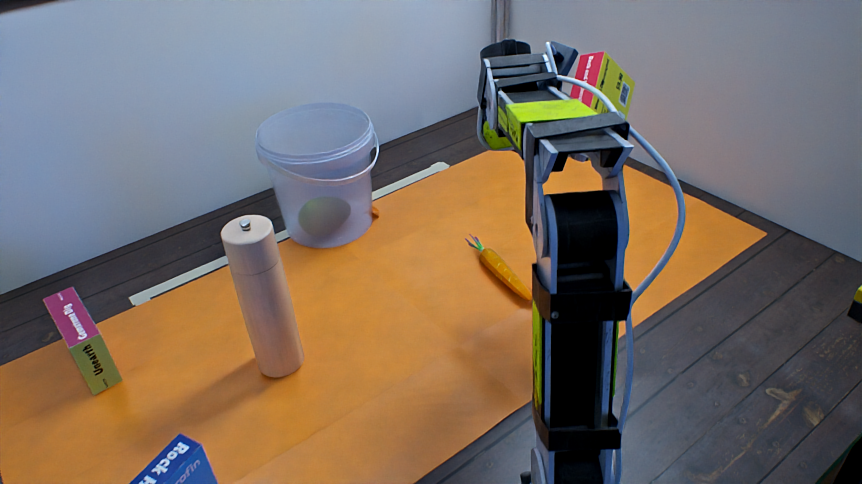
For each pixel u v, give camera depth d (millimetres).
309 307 1068
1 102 1006
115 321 1063
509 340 987
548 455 591
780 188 1158
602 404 592
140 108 1138
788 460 804
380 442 852
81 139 1101
